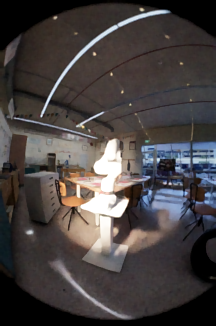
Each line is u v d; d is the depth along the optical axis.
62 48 0.758
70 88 2.292
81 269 0.458
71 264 0.491
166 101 2.777
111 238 0.747
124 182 1.865
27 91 1.708
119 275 0.431
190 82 1.490
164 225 1.290
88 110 3.861
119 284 0.315
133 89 2.465
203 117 2.950
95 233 1.147
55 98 2.643
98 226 1.348
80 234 1.065
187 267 0.313
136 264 0.571
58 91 2.302
